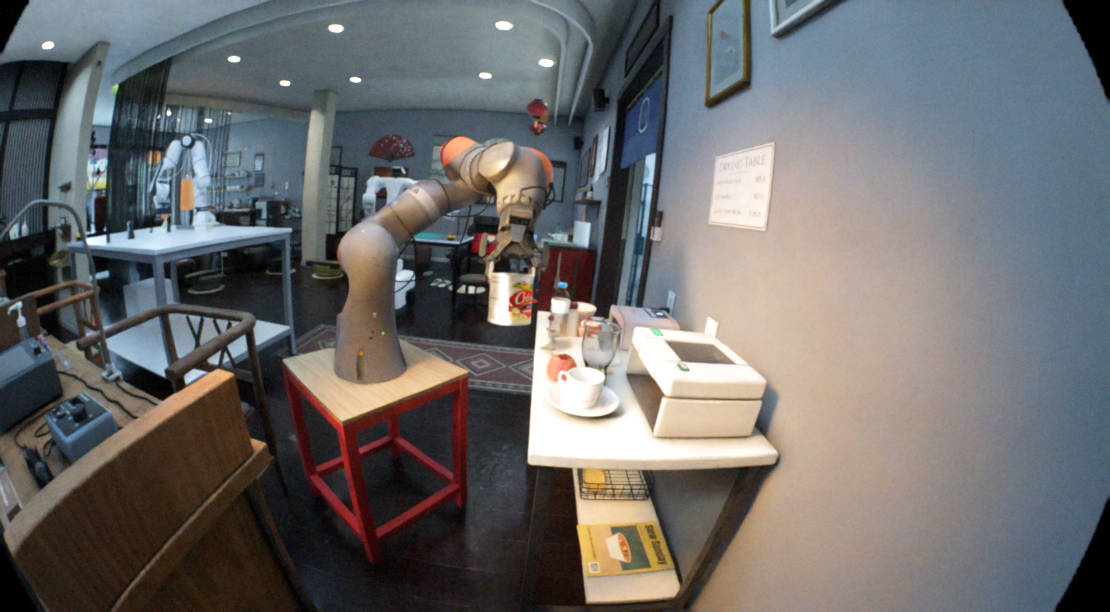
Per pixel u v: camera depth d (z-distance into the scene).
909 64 0.305
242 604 0.318
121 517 0.158
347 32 2.790
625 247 3.231
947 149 0.274
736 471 0.772
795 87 0.625
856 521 0.375
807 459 0.538
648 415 0.726
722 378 0.635
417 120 6.196
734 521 0.721
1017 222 0.174
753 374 0.657
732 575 0.654
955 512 0.207
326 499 1.041
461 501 1.267
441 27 2.882
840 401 0.486
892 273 0.400
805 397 0.583
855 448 0.427
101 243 1.082
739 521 0.701
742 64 0.841
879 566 0.294
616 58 3.084
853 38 0.414
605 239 3.069
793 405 0.616
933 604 0.171
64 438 0.182
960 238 0.270
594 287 3.427
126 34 1.096
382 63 3.762
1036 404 0.132
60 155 1.109
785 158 0.694
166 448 0.250
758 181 0.810
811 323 0.597
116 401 0.368
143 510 0.193
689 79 1.280
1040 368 0.135
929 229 0.325
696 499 0.940
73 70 0.904
